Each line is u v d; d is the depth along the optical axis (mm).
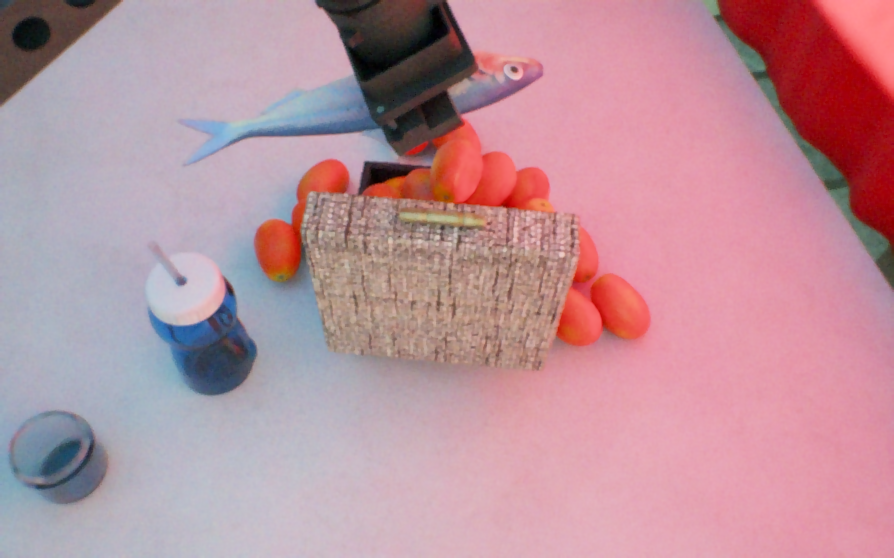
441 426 777
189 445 759
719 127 1003
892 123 869
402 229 580
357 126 534
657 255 894
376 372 806
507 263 589
